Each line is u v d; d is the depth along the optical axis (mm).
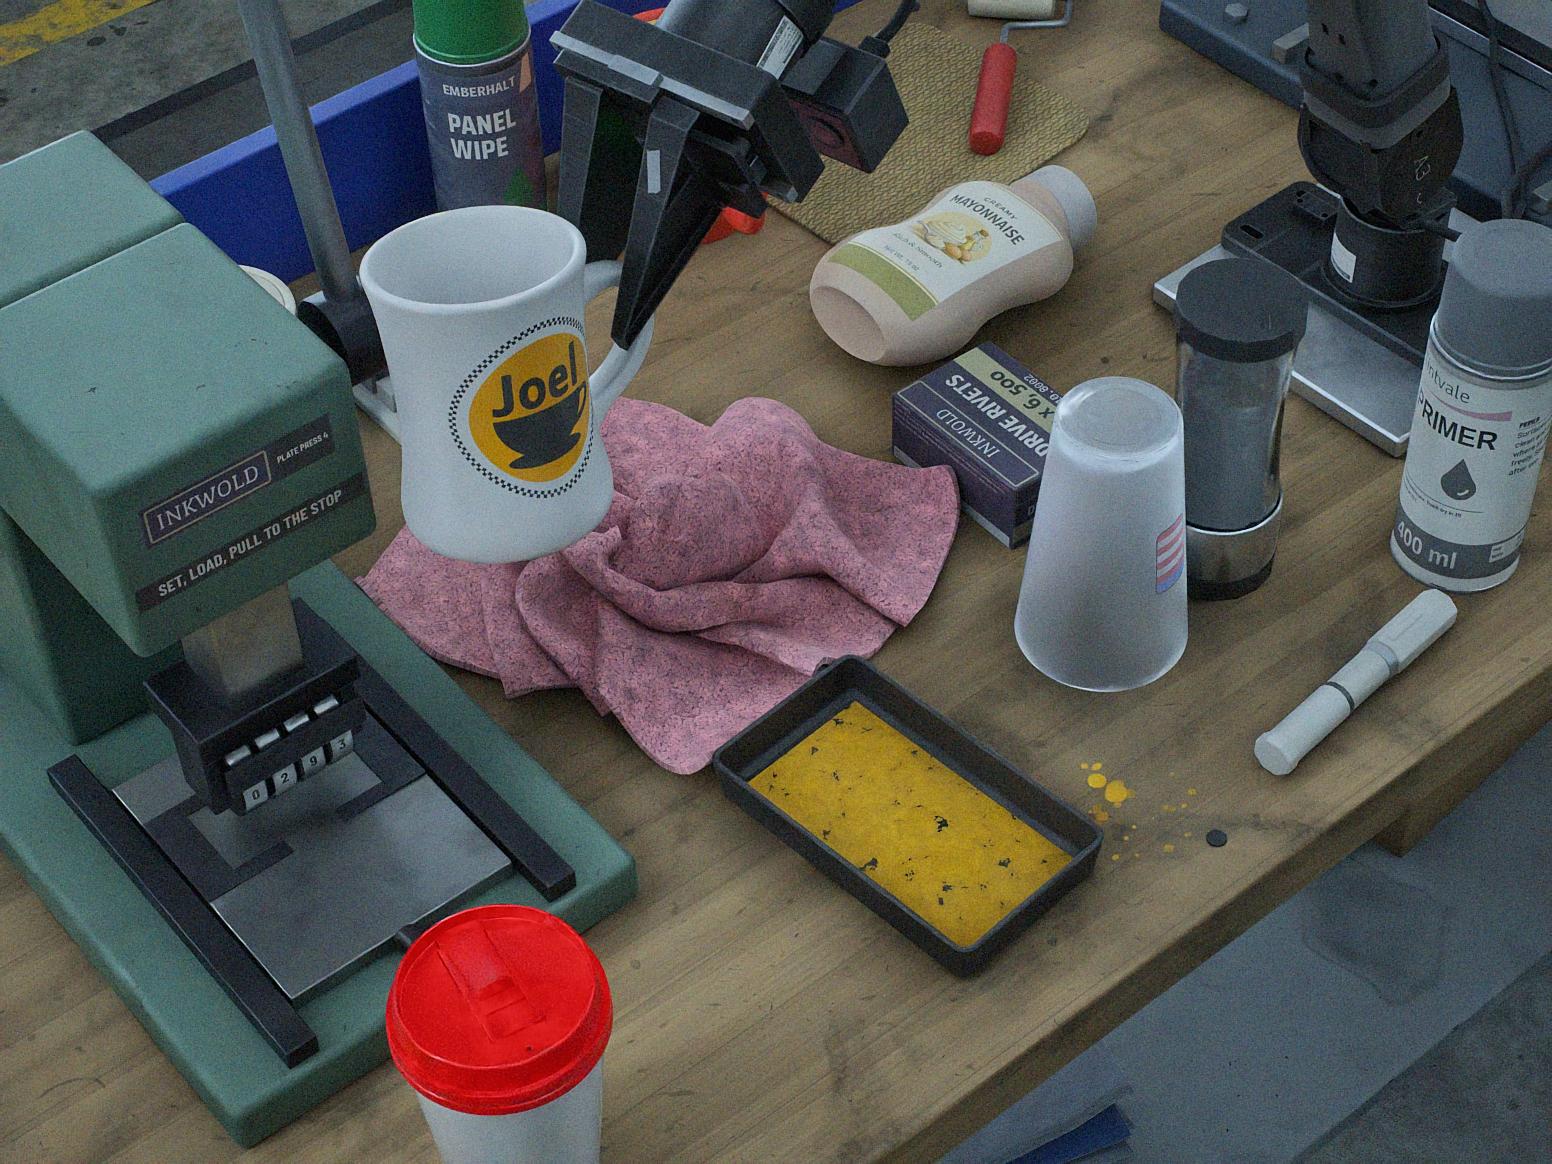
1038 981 1247
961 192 1576
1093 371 1545
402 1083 1218
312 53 3326
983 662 1389
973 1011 1236
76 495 1082
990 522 1448
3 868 1313
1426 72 1406
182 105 3258
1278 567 1430
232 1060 1194
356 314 1182
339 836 1269
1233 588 1408
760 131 1067
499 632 1383
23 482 1141
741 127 1060
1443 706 1358
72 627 1276
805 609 1406
